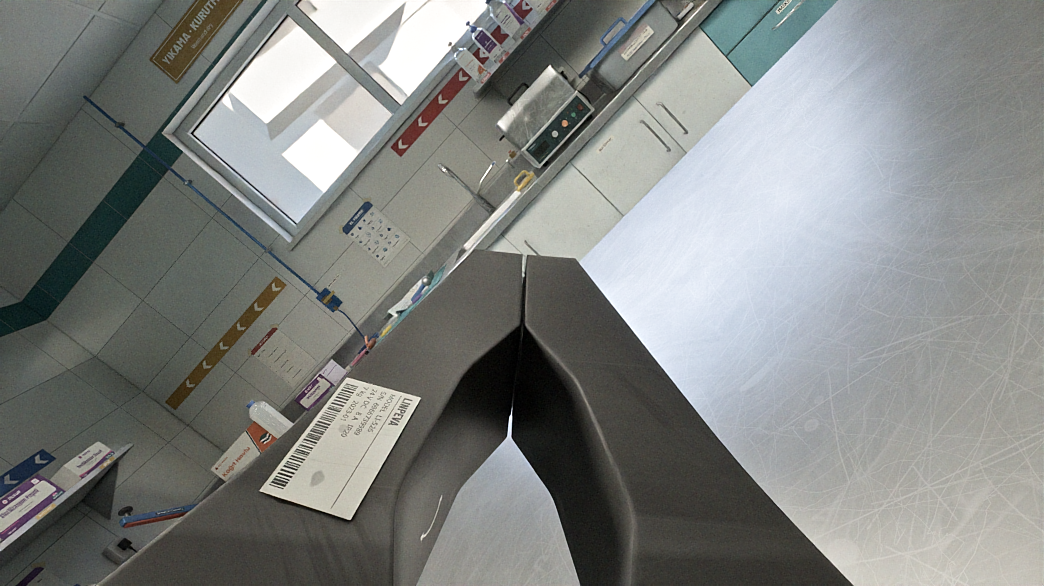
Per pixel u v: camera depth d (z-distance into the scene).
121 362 2.979
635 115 2.163
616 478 0.061
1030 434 0.178
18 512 1.876
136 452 2.709
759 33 2.110
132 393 2.961
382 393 0.067
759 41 2.117
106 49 2.519
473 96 2.730
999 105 0.308
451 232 2.867
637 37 2.184
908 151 0.345
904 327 0.248
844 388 0.250
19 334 2.726
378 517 0.054
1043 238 0.226
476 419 0.081
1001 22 0.368
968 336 0.220
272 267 2.890
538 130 2.259
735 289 0.388
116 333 2.941
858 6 0.625
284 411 3.063
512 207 2.207
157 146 2.729
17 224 2.791
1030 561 0.155
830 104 0.490
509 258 0.096
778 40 2.119
